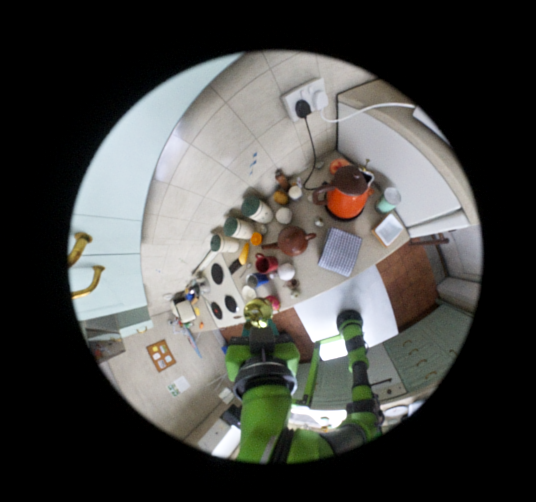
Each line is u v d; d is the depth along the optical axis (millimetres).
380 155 211
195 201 357
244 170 356
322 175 445
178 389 820
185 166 218
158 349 1045
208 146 206
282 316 1565
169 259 540
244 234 566
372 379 493
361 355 242
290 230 414
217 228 595
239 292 701
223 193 407
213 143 205
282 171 445
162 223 327
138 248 94
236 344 119
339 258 384
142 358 724
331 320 570
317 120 230
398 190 240
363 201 278
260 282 520
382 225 323
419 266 729
